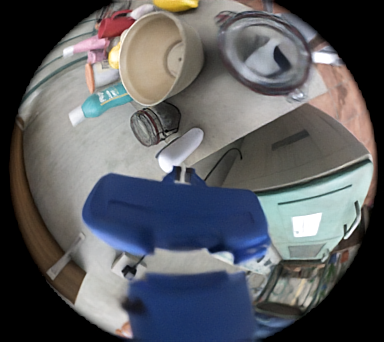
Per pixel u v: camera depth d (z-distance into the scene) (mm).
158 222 76
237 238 73
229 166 551
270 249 316
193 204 96
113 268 146
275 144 279
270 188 188
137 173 305
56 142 143
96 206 60
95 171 230
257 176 253
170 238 60
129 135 317
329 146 90
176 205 91
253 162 318
